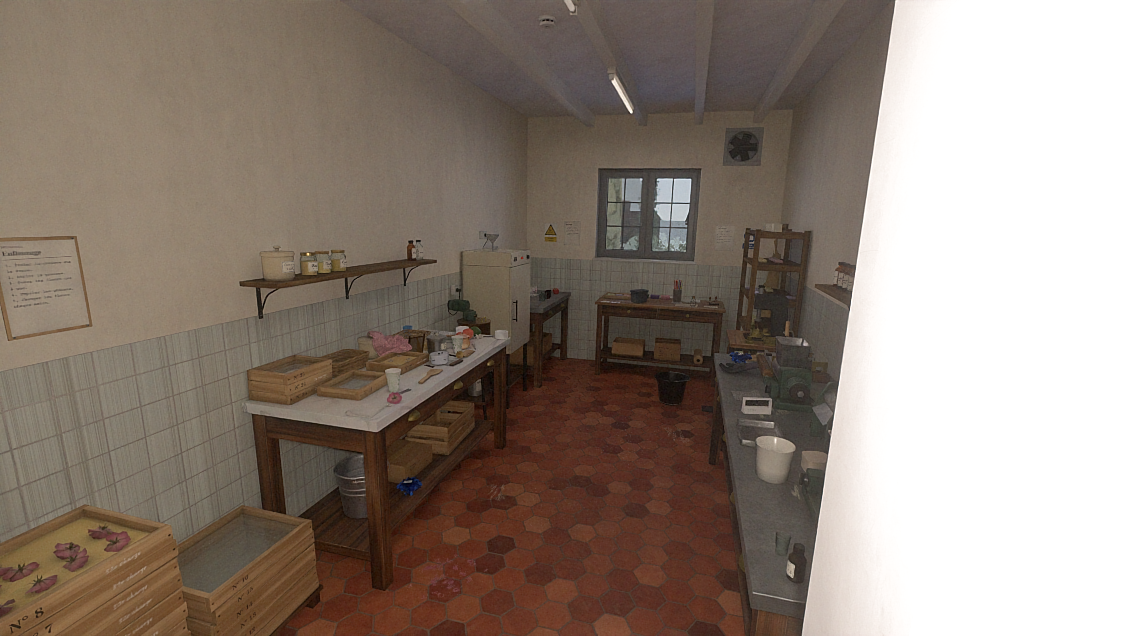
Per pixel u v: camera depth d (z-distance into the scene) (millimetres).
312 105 2689
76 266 1704
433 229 4044
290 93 2540
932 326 298
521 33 3273
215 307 2226
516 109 5599
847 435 431
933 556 284
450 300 4230
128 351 1890
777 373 2786
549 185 6128
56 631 1337
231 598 1868
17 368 1579
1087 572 265
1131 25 218
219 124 2178
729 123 5470
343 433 2298
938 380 286
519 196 5961
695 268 5866
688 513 3112
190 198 2078
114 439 1867
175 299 2049
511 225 5773
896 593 317
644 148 5753
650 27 3120
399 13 2992
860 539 384
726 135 5491
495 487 3358
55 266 1648
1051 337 248
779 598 1288
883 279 379
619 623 2253
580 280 6261
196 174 2095
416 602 2348
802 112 4795
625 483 3447
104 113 1756
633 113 4682
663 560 2677
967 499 273
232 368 2333
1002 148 243
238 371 2366
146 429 1976
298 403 2386
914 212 334
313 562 2296
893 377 347
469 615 2278
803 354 2657
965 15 288
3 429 1557
